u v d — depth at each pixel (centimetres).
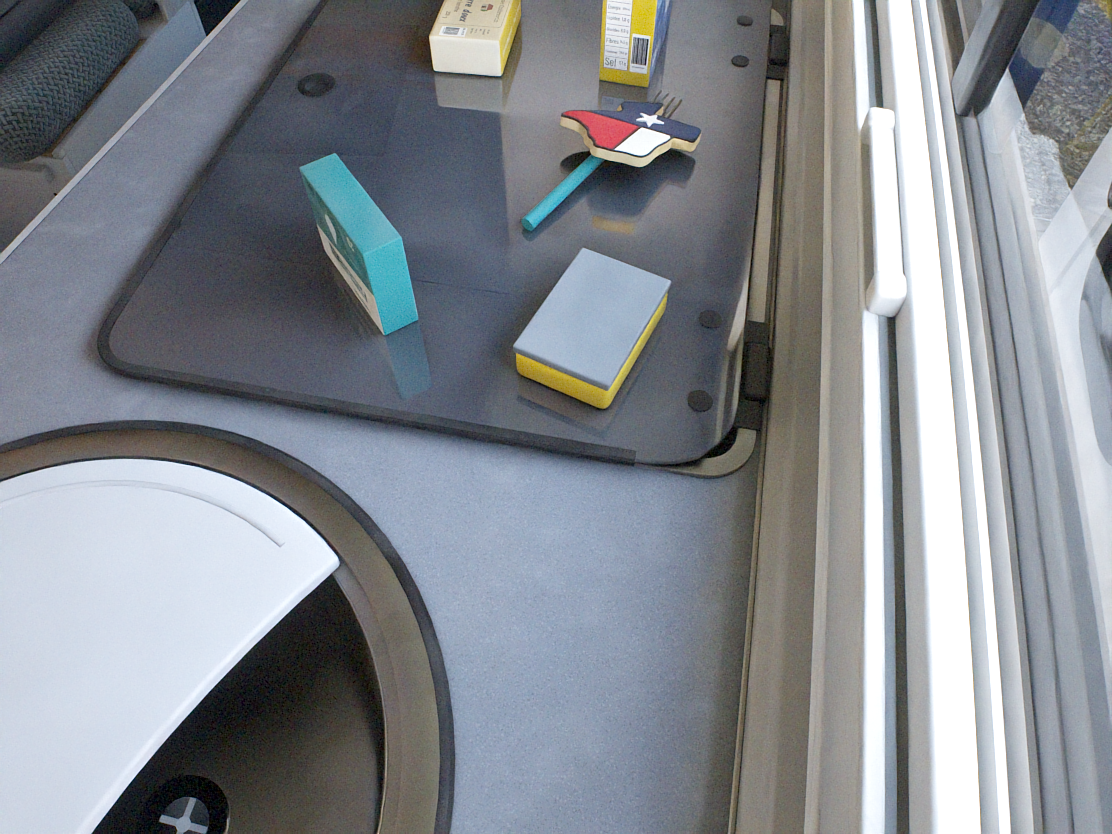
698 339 53.8
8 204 148.1
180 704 41.4
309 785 51.4
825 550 36.7
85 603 44.4
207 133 67.7
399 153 64.3
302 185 62.3
